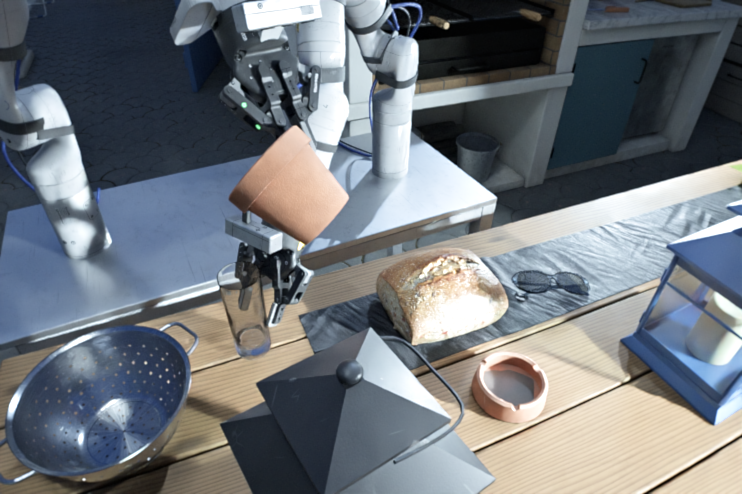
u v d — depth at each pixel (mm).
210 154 2892
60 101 809
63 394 645
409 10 2081
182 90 3718
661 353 746
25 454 534
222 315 842
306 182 501
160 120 3275
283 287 740
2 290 881
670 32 2380
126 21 5445
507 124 2632
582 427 678
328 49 685
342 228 1045
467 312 765
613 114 2568
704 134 3222
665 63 2648
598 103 2473
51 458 580
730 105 3416
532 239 1023
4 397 702
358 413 353
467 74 2099
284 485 387
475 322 779
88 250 949
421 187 1180
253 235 671
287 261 731
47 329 809
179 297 900
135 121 3264
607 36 2233
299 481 381
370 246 1051
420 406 369
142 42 4761
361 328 822
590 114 2497
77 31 5132
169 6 6032
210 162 2814
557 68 2228
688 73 2763
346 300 875
